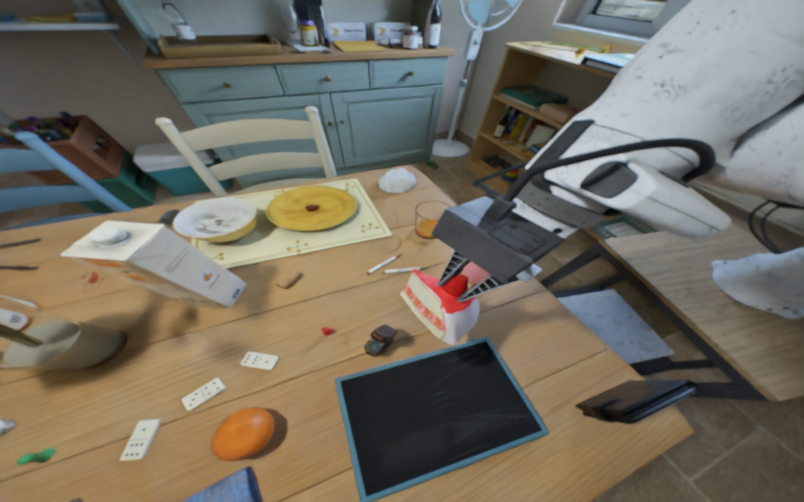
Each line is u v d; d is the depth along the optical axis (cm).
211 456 32.1
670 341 117.0
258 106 134.7
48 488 29.7
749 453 90.2
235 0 124.8
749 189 17.2
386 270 51.8
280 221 58.4
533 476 32.0
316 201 65.2
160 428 33.8
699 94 13.4
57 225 57.7
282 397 36.7
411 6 150.3
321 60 125.5
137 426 33.3
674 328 121.5
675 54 13.5
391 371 38.8
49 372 37.9
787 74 12.2
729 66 12.4
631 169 13.6
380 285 50.2
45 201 69.7
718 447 91.0
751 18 11.7
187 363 39.3
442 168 210.6
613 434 35.2
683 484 83.9
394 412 35.2
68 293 46.5
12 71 121.3
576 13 139.8
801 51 11.6
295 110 143.5
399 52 134.5
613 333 94.4
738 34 12.0
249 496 28.7
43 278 48.4
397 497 30.3
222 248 54.4
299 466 31.8
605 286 116.8
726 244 69.0
